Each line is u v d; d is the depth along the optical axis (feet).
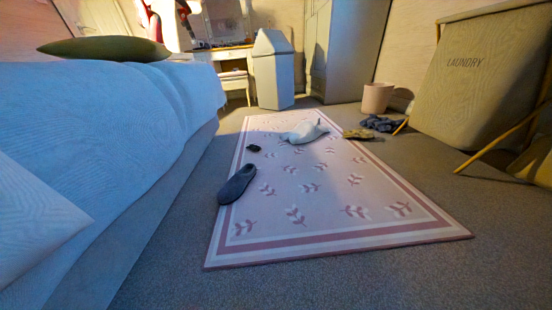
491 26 1.887
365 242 1.621
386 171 2.539
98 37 2.061
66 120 0.850
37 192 0.550
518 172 2.157
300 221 1.893
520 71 1.735
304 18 7.414
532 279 1.278
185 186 2.670
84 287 1.041
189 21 7.157
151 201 1.684
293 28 7.582
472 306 1.176
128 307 1.344
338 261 1.507
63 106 0.863
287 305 1.268
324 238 1.692
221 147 3.833
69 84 0.925
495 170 2.372
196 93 2.415
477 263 1.401
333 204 2.067
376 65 5.719
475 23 2.028
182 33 7.363
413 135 3.530
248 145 3.766
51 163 0.757
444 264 1.415
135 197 1.250
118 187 1.097
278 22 7.419
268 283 1.405
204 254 1.671
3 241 0.477
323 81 6.130
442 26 3.562
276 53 5.025
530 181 2.085
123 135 1.121
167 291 1.418
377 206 1.983
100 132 0.993
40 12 4.223
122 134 1.115
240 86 6.423
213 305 1.307
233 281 1.440
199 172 2.994
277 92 5.678
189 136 2.307
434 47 3.771
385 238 1.638
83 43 2.003
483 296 1.217
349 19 4.911
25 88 0.757
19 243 0.506
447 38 2.370
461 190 2.106
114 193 1.070
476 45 2.036
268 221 1.931
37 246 0.544
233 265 1.540
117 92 1.158
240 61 8.057
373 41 5.273
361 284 1.343
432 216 1.804
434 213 1.834
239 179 2.347
